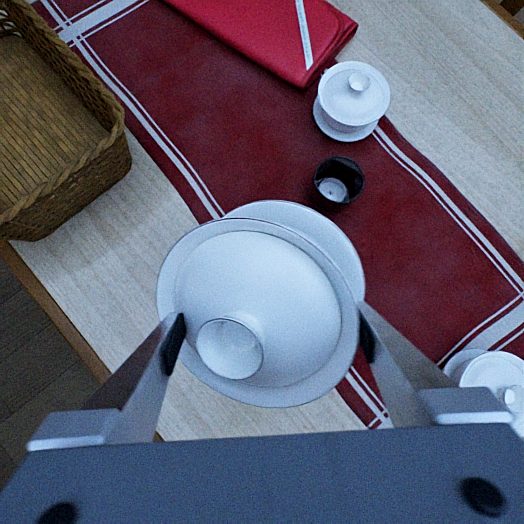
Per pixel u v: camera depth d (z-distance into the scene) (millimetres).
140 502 67
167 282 177
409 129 545
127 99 536
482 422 87
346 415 467
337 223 513
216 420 461
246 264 151
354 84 474
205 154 525
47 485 71
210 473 71
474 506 62
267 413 464
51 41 425
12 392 1155
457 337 490
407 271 504
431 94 557
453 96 558
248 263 151
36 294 481
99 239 497
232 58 555
